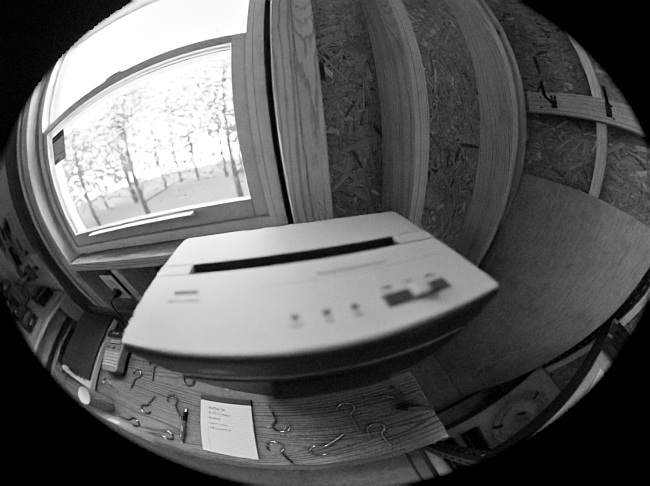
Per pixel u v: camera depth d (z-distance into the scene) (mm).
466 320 132
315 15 198
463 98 395
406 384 247
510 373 283
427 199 566
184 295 130
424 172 356
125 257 308
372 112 393
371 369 141
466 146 491
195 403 168
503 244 526
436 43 272
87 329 212
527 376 204
